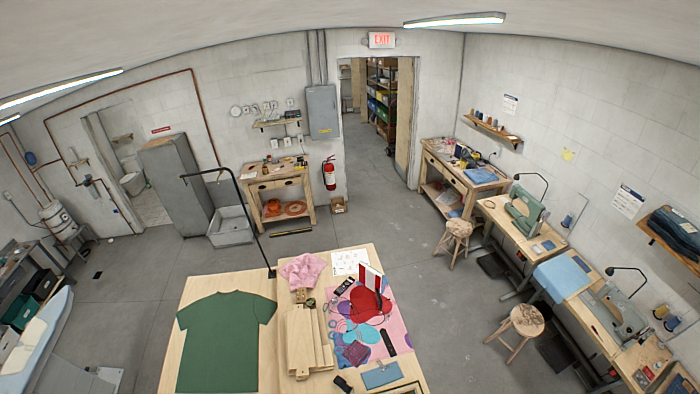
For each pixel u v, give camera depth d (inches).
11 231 62.68
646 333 30.42
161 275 99.06
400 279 98.10
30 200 76.91
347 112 306.27
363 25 86.71
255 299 57.77
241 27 50.49
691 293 26.45
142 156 89.59
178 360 41.79
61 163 86.82
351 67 269.14
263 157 119.50
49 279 72.66
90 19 12.84
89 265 99.44
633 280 42.96
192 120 99.84
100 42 21.24
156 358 64.85
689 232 25.35
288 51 94.18
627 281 44.86
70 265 97.40
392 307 52.11
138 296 87.16
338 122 112.98
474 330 75.01
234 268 105.19
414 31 99.10
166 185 100.55
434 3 35.07
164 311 82.60
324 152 125.66
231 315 53.36
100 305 79.33
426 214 132.54
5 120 42.66
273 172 108.75
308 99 103.74
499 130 92.32
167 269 102.58
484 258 97.75
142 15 18.16
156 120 94.44
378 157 193.85
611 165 49.37
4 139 60.68
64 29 11.83
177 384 36.95
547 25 38.03
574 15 23.47
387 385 37.50
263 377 41.13
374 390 36.86
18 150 65.20
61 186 93.08
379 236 120.55
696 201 26.64
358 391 36.86
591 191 57.37
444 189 139.81
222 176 119.68
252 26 52.75
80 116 79.52
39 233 80.57
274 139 113.54
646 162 38.67
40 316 38.56
